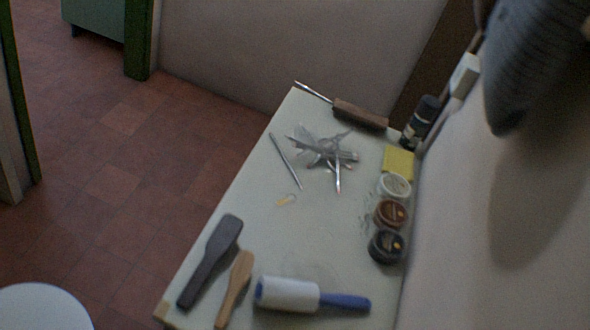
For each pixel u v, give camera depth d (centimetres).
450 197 78.8
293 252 83.9
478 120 80.2
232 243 77.4
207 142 219.3
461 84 93.1
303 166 101.2
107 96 224.3
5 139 144.2
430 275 71.7
